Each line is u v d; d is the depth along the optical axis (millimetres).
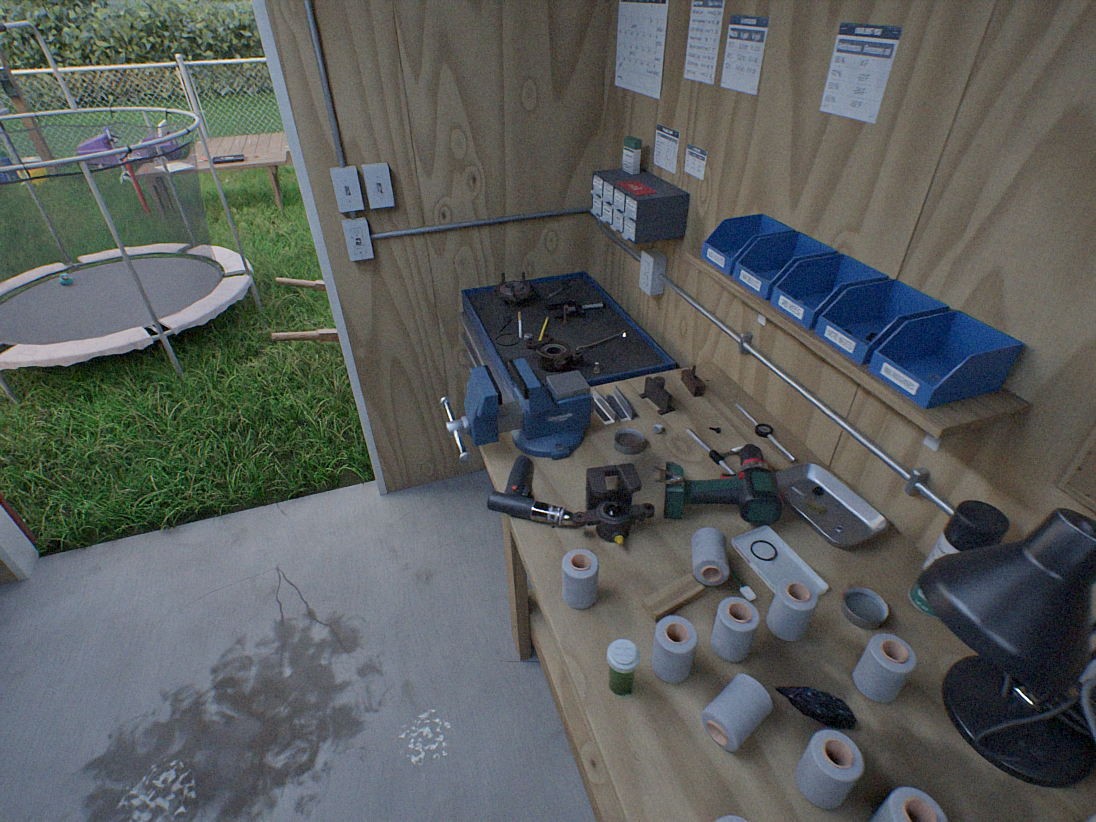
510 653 1852
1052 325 753
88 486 2423
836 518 1085
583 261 2128
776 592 870
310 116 1605
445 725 1676
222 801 1530
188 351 3345
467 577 2091
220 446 2598
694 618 923
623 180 1588
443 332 2106
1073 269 718
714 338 1514
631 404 1388
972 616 498
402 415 2248
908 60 863
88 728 1687
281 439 2728
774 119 1148
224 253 3843
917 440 986
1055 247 732
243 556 2185
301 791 1546
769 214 1218
